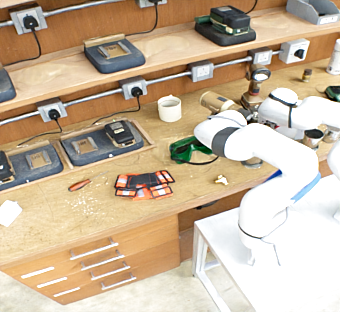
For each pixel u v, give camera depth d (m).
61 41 1.101
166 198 1.150
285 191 0.751
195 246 1.414
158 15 1.156
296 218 0.914
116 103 1.428
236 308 1.673
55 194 1.182
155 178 1.171
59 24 1.047
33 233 1.076
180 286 1.777
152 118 1.428
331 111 0.919
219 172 1.215
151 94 1.461
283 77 1.593
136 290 1.772
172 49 1.088
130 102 1.453
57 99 1.265
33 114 1.270
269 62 1.498
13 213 1.103
